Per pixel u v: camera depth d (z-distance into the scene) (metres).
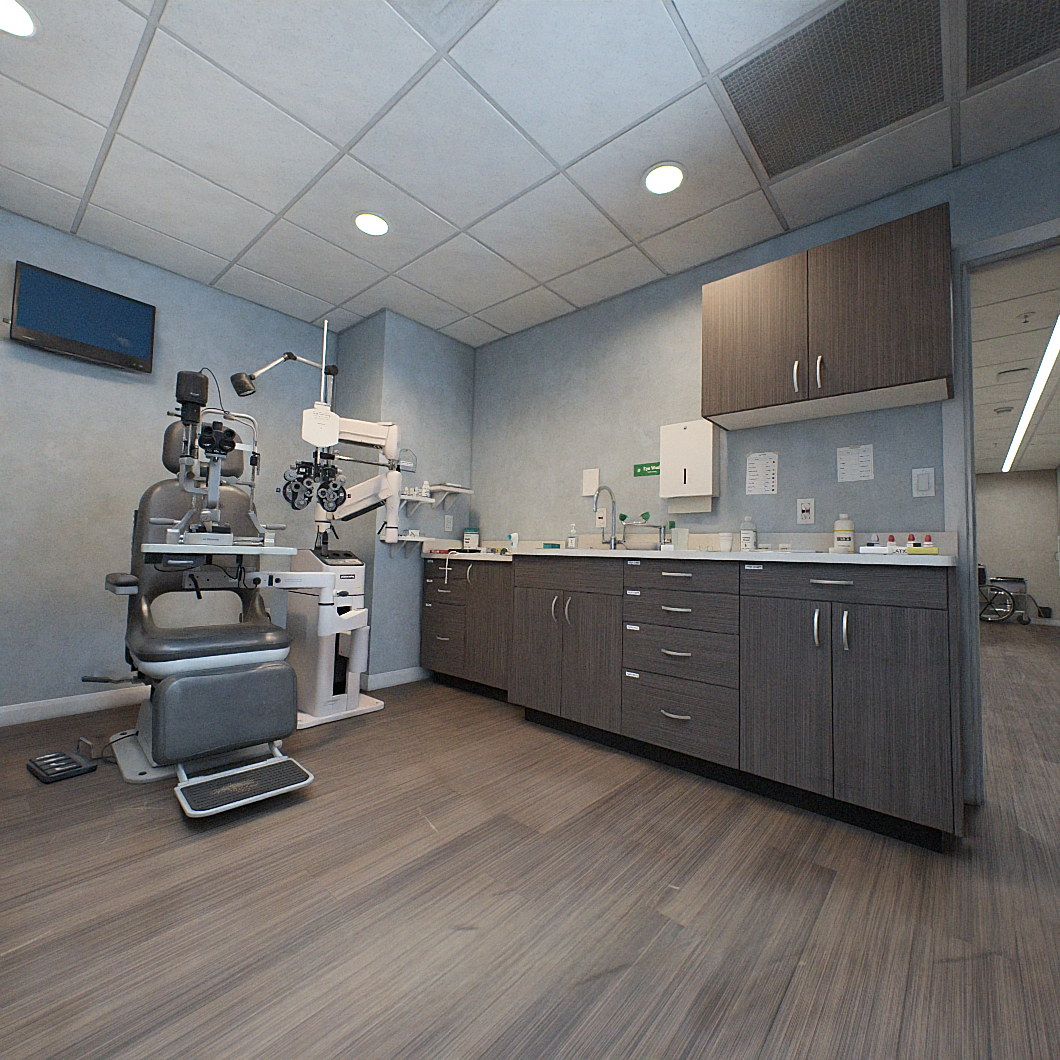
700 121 1.798
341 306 3.230
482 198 2.213
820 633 1.688
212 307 3.037
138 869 1.339
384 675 3.172
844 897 1.304
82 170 2.123
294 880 1.309
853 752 1.607
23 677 2.405
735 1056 0.880
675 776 1.993
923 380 1.764
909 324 1.793
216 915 1.180
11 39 1.583
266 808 1.665
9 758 2.003
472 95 1.720
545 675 2.448
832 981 1.043
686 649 1.990
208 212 2.361
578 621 2.340
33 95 1.777
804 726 1.702
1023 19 1.449
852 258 1.924
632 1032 0.918
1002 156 1.903
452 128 1.855
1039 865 1.474
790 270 2.068
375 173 2.093
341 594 2.211
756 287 2.154
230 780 1.695
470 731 2.430
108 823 1.555
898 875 1.404
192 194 2.244
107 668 2.637
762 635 1.808
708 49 1.545
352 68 1.637
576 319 3.200
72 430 2.552
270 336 3.288
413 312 3.282
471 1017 0.938
